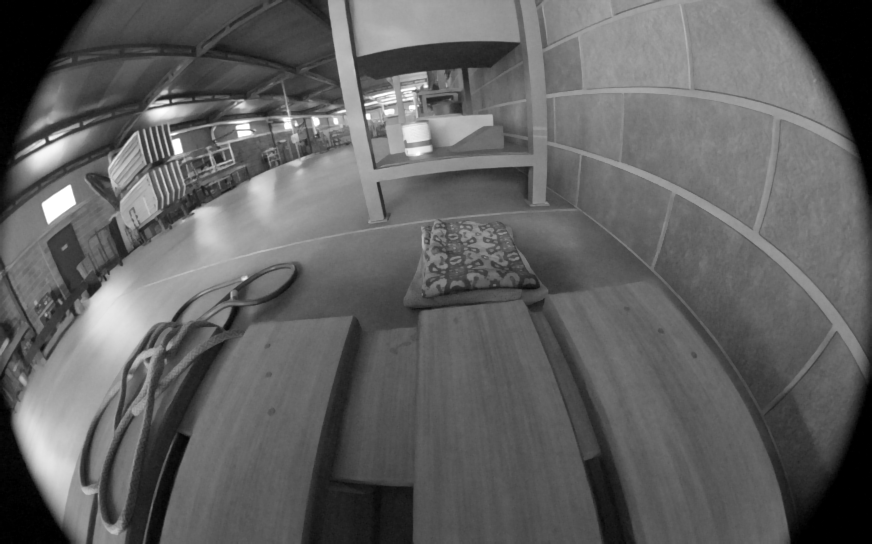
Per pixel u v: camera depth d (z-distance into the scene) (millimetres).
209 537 61
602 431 121
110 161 2909
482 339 192
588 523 74
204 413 144
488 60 751
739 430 66
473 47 583
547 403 140
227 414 146
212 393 163
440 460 121
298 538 79
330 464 134
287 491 104
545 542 73
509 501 96
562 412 132
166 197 3317
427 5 440
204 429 131
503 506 94
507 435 128
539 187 769
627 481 85
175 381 171
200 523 67
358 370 207
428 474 115
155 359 166
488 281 403
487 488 104
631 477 86
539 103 598
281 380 176
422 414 147
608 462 107
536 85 563
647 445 96
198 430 129
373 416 170
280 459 121
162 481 146
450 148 871
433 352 188
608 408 125
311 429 141
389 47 530
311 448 130
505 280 404
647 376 134
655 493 71
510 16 454
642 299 195
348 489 172
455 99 2521
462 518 92
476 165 731
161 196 3139
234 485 99
